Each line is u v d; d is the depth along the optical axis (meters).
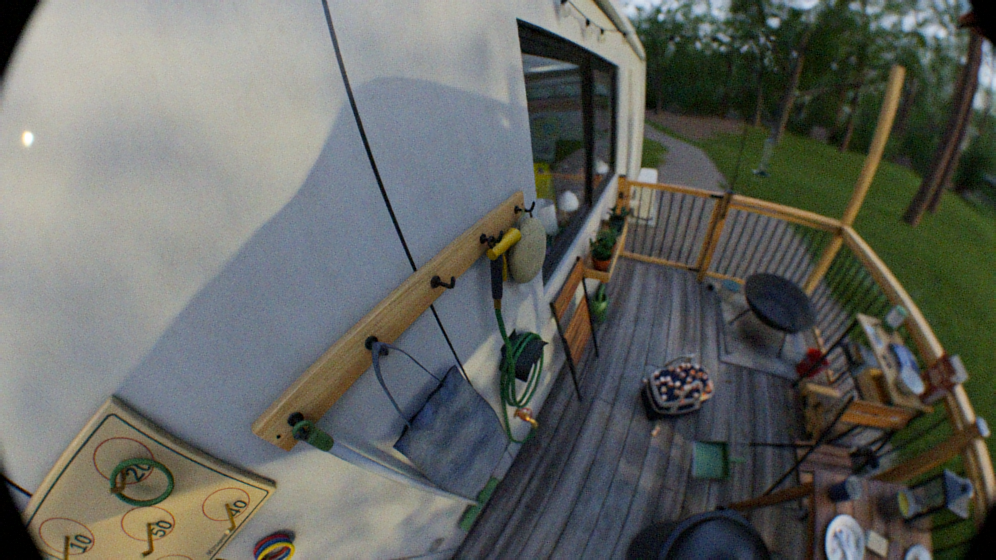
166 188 0.122
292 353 0.268
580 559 0.865
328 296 0.304
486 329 0.703
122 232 0.093
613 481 1.152
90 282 0.070
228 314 0.195
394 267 0.394
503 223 0.624
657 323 1.973
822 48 5.365
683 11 11.816
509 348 0.700
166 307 0.137
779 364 1.355
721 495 0.909
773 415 1.126
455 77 0.391
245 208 0.194
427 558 0.698
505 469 1.262
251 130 0.177
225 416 0.191
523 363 0.798
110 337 0.087
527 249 0.654
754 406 1.224
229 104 0.149
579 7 0.765
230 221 0.183
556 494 1.158
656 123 13.910
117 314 0.094
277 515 0.238
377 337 0.372
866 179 0.862
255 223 0.207
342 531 0.352
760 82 11.185
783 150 7.553
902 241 1.762
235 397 0.203
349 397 0.356
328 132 0.250
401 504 0.514
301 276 0.267
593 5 0.898
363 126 0.287
